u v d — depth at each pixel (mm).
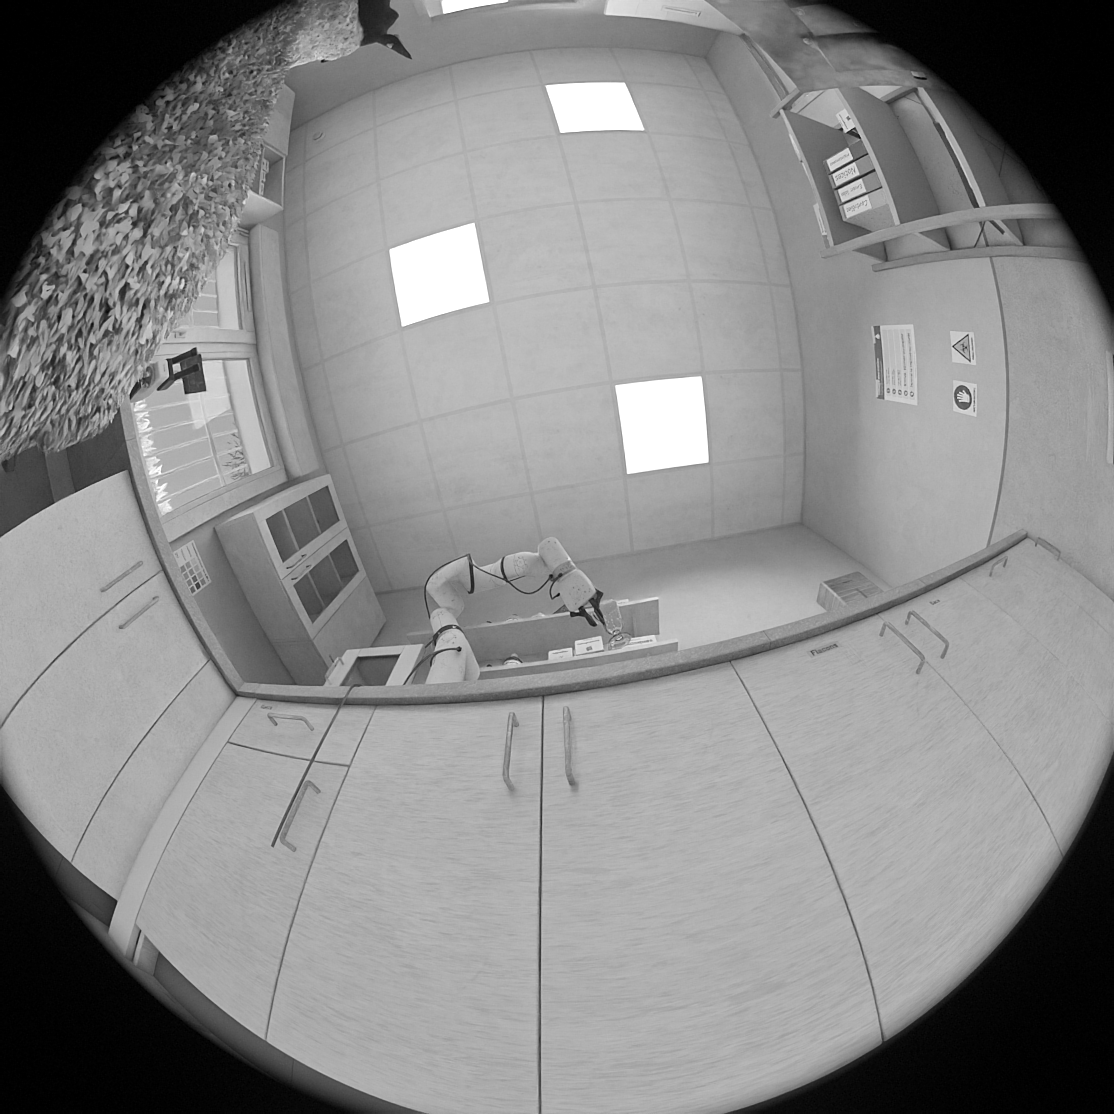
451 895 305
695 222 1551
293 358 1800
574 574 1089
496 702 639
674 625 1689
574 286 1764
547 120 1226
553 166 1407
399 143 1237
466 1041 105
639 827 373
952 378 784
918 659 440
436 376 1969
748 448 2152
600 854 347
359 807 433
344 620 1719
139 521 468
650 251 1658
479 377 1982
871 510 1574
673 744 486
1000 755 180
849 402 1563
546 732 558
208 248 146
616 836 368
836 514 1926
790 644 606
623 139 1292
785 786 361
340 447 2119
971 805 162
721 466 2206
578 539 2410
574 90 1079
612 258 1686
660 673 627
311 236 1485
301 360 1859
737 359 1918
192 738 497
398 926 253
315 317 1745
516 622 1585
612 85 1040
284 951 165
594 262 1700
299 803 396
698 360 1934
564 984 186
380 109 1042
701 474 2230
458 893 308
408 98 1025
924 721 331
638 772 455
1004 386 508
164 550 534
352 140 1155
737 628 1556
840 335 1441
